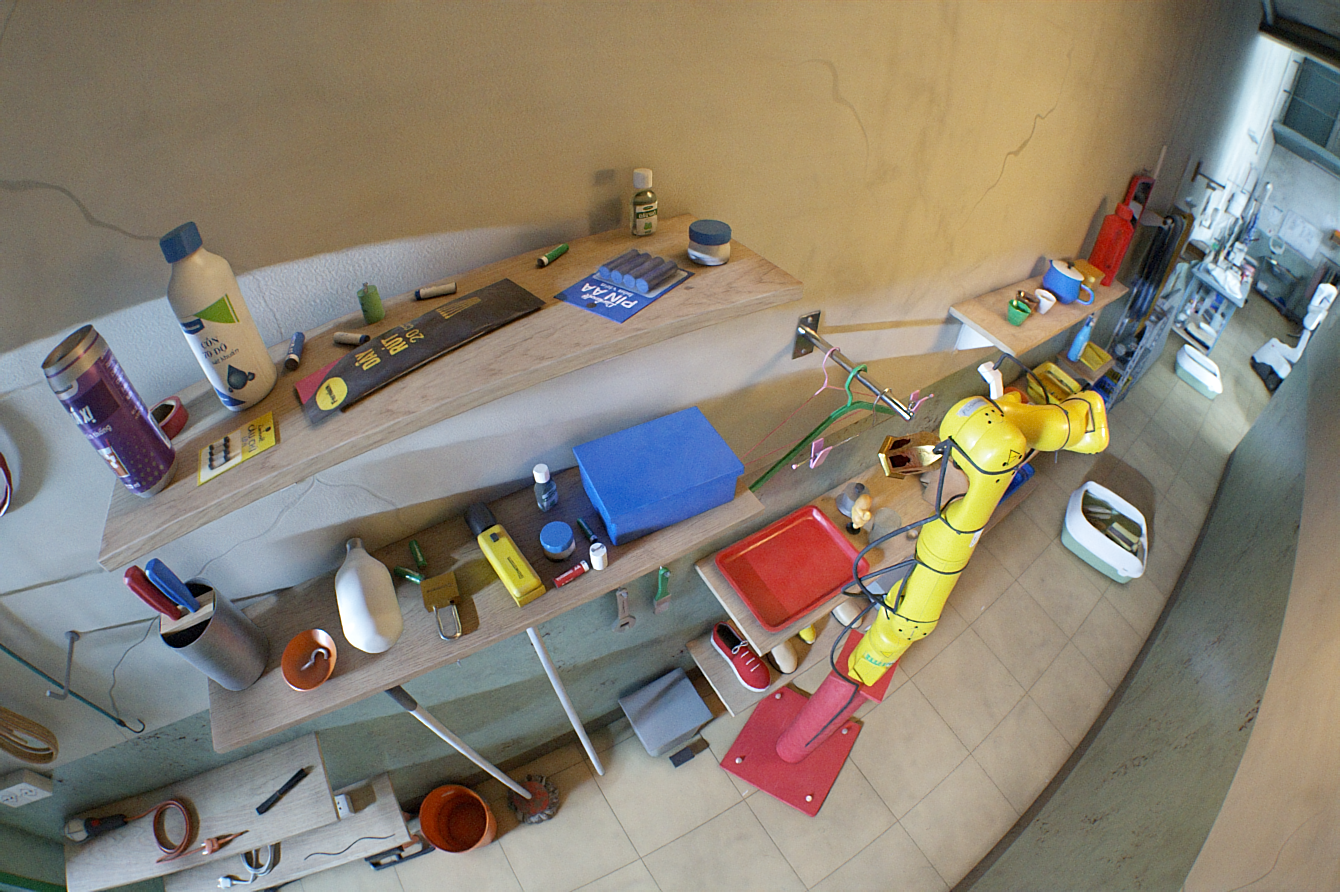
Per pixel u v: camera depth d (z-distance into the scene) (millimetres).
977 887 1151
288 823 794
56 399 334
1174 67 965
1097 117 928
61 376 227
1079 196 1136
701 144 572
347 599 589
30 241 243
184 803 767
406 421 386
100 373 254
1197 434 2800
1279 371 3121
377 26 326
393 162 422
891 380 1188
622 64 461
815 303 870
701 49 483
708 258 523
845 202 745
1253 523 1375
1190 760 742
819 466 1271
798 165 657
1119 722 1359
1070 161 994
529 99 446
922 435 1065
